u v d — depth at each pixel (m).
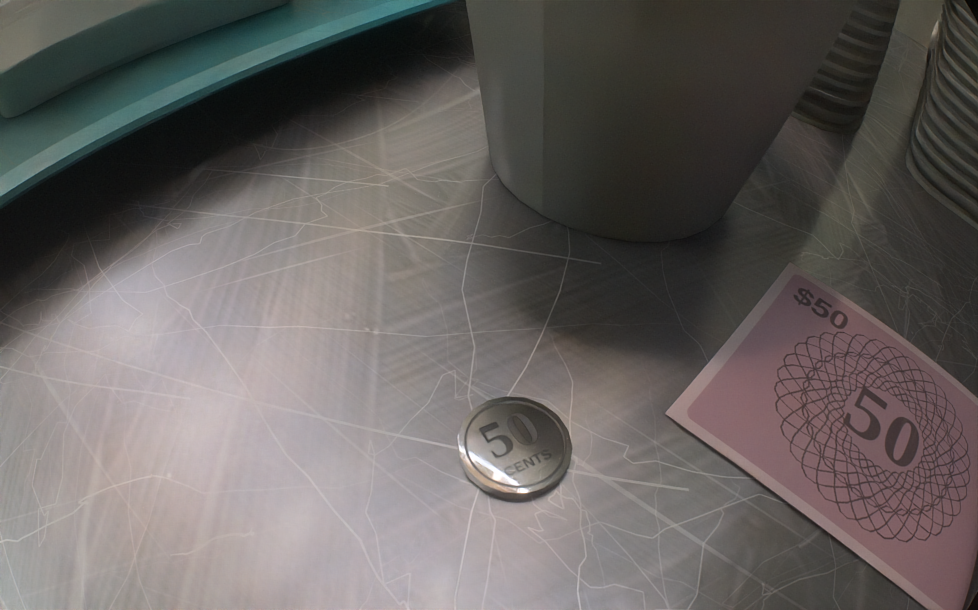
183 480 0.116
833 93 0.229
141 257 0.159
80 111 0.199
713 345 0.150
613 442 0.130
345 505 0.116
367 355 0.141
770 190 0.201
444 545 0.112
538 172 0.168
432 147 0.202
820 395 0.140
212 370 0.135
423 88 0.230
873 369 0.146
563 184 0.165
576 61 0.133
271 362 0.138
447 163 0.196
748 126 0.141
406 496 0.118
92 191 0.178
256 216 0.173
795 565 0.110
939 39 0.230
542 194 0.173
